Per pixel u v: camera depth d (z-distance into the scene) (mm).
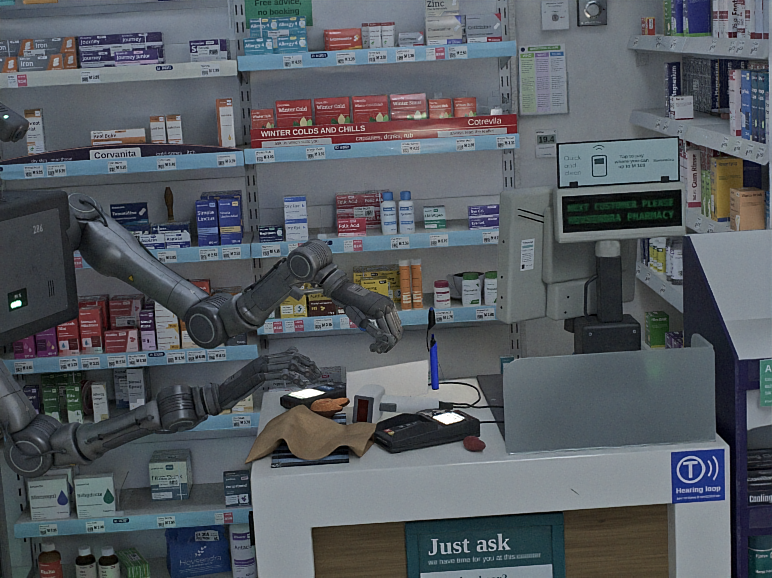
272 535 2557
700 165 3761
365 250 4077
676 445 2585
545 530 2637
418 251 4376
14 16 4168
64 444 2891
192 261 4054
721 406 2683
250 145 4189
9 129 3000
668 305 4469
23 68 3959
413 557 2628
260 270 4361
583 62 4322
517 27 4294
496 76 4291
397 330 2937
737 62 3959
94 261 3258
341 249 4074
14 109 4244
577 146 2660
